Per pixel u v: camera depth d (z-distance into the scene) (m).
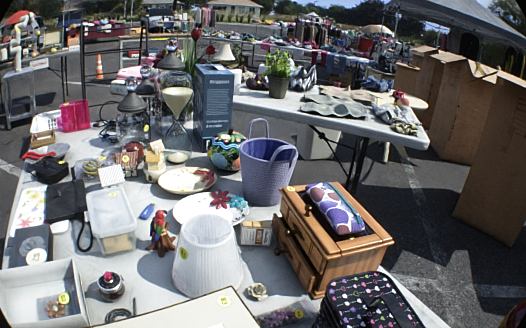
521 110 1.530
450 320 1.240
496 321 1.176
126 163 0.782
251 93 1.713
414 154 3.175
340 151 3.014
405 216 2.082
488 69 2.556
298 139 2.811
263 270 0.561
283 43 6.001
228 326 0.391
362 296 0.391
